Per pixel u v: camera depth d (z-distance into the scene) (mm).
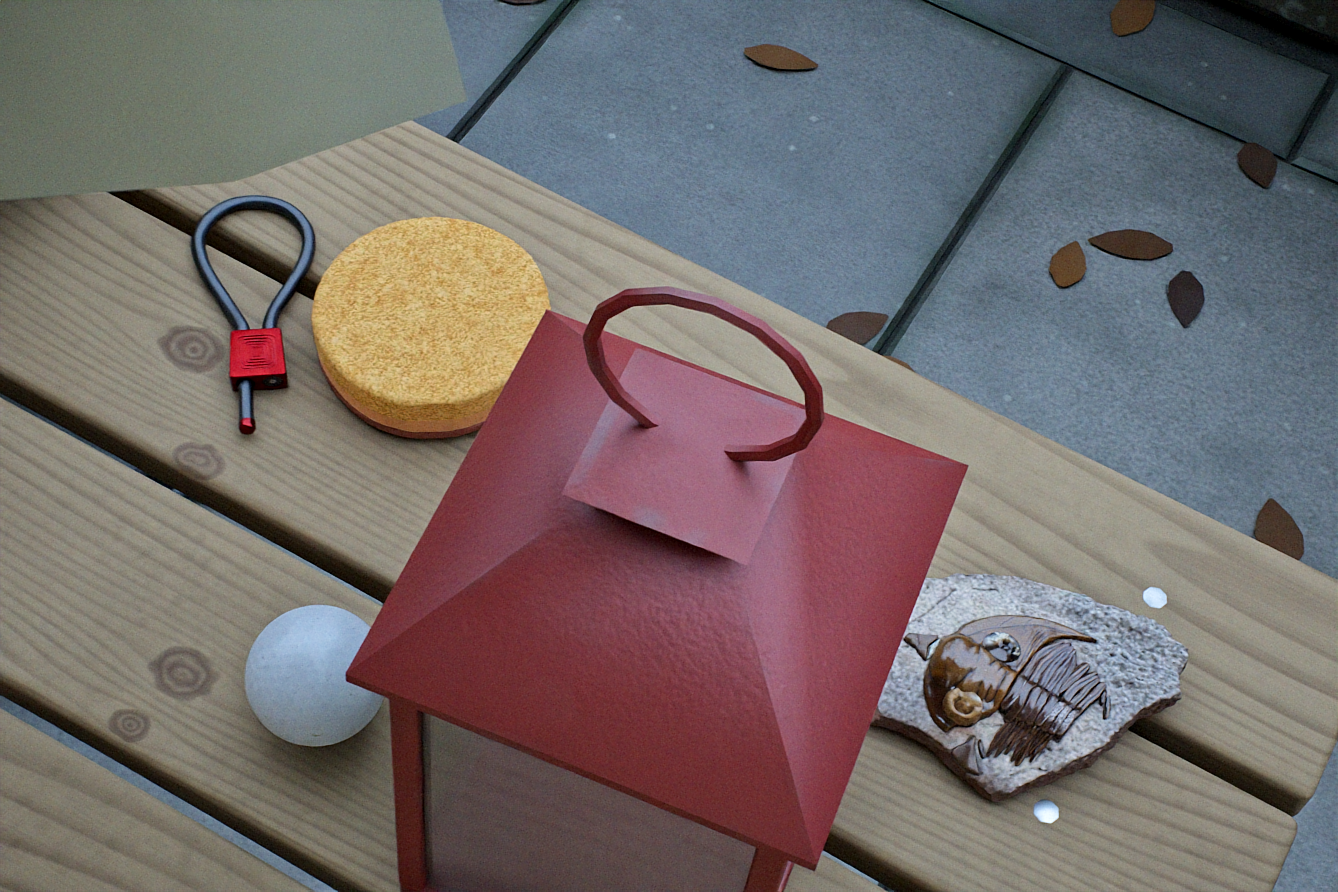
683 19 1857
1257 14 1920
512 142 1766
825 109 1813
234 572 689
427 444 721
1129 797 670
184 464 710
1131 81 1857
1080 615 682
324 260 761
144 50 232
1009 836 660
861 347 759
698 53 1837
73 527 694
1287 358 1704
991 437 741
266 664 631
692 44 1842
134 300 744
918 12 1883
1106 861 658
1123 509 729
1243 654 702
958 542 716
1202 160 1813
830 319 1691
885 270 1722
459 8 1844
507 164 1753
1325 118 1849
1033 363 1683
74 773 648
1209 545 724
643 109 1797
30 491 700
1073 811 666
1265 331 1718
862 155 1788
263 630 643
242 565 691
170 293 747
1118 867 657
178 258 756
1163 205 1783
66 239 757
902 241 1740
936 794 665
